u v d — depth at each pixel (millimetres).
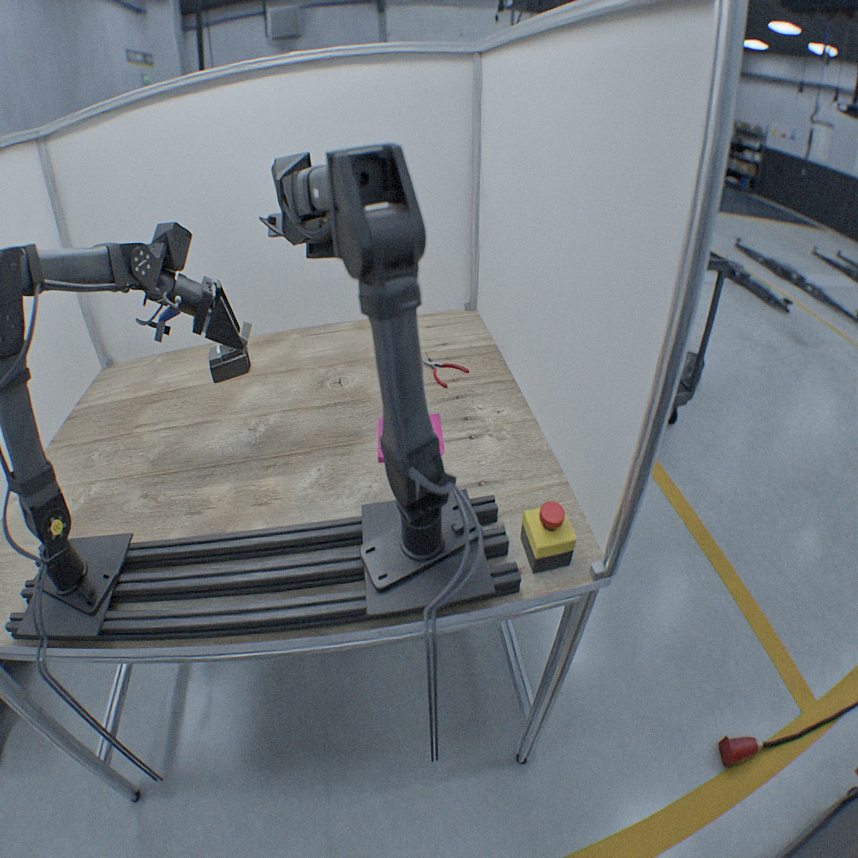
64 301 992
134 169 948
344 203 423
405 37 8682
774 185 9880
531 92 717
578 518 719
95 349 1154
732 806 915
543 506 633
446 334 1226
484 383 1034
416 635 627
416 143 1077
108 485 796
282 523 728
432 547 608
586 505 714
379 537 657
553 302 769
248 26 7832
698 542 1647
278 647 575
